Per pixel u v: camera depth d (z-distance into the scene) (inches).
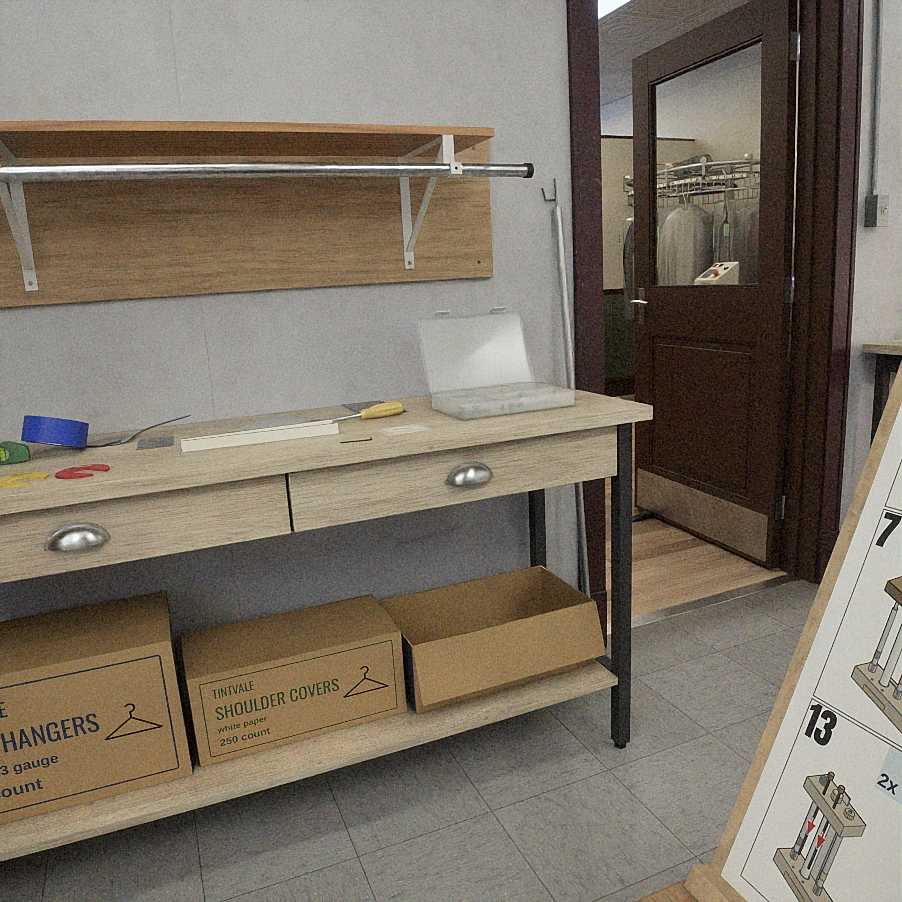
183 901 53.83
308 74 64.53
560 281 76.61
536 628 66.21
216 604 70.05
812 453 99.82
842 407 97.85
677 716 73.92
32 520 46.05
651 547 120.12
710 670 82.09
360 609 66.81
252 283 65.34
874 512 12.20
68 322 60.76
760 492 107.60
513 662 64.91
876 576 11.85
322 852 58.33
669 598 101.00
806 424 100.13
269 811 63.37
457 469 56.94
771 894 11.81
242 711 58.08
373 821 61.60
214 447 54.41
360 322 70.55
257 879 55.77
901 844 10.30
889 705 11.06
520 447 58.99
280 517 52.37
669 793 62.85
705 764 66.29
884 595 11.64
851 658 11.83
